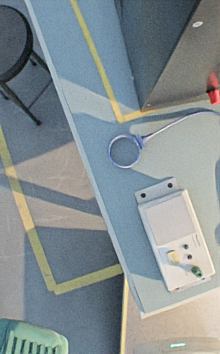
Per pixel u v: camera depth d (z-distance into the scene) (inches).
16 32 29.28
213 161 16.38
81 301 47.41
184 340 25.04
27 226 48.33
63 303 47.63
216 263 16.23
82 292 47.44
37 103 48.73
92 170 16.88
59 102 48.46
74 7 17.19
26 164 48.62
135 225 16.62
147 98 12.91
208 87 12.57
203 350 23.12
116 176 16.77
